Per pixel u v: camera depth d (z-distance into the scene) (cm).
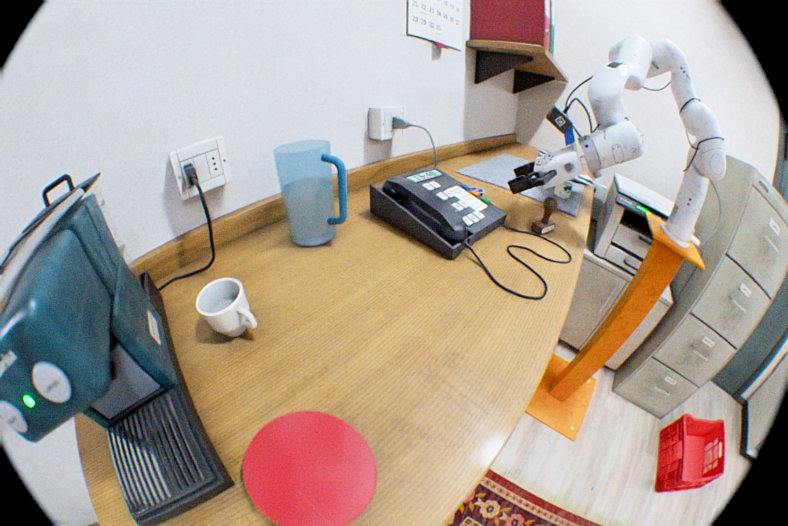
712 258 41.6
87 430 11.5
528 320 30.0
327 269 38.6
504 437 18.5
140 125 24.9
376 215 51.3
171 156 28.7
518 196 63.2
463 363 25.7
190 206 38.0
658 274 48.3
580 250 42.9
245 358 25.5
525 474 70.2
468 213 46.6
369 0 40.3
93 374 6.7
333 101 50.0
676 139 63.0
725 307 34.6
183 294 33.1
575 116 105.0
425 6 50.0
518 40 58.3
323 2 34.6
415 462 17.5
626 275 80.3
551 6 47.5
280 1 29.3
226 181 37.8
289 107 43.7
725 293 34.6
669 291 69.4
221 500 12.5
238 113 37.1
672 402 59.1
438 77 69.4
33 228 7.0
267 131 43.0
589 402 89.5
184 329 27.8
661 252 45.9
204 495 11.3
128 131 23.7
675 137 63.1
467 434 19.3
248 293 34.0
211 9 22.2
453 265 39.4
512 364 25.0
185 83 27.3
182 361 23.9
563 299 32.6
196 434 15.4
